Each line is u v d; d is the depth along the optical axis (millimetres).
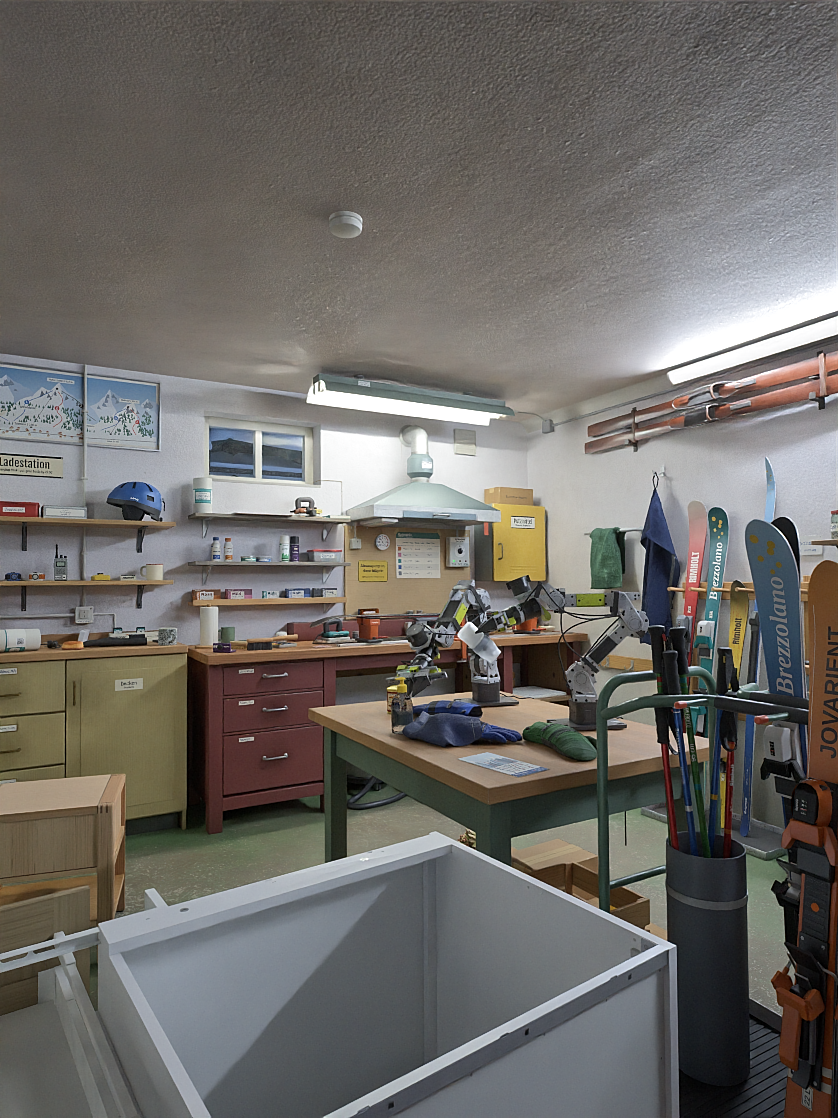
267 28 1434
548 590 2111
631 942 911
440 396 4088
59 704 3126
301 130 1759
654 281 2667
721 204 2121
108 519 3669
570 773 1615
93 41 1465
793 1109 1179
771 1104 1403
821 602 1259
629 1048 829
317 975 1124
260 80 1583
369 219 2195
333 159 1881
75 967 935
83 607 3563
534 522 4779
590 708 2077
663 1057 867
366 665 3763
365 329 3154
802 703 1402
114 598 3673
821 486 3185
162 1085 695
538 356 3553
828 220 2221
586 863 2202
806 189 2043
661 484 3989
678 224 2239
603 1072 801
